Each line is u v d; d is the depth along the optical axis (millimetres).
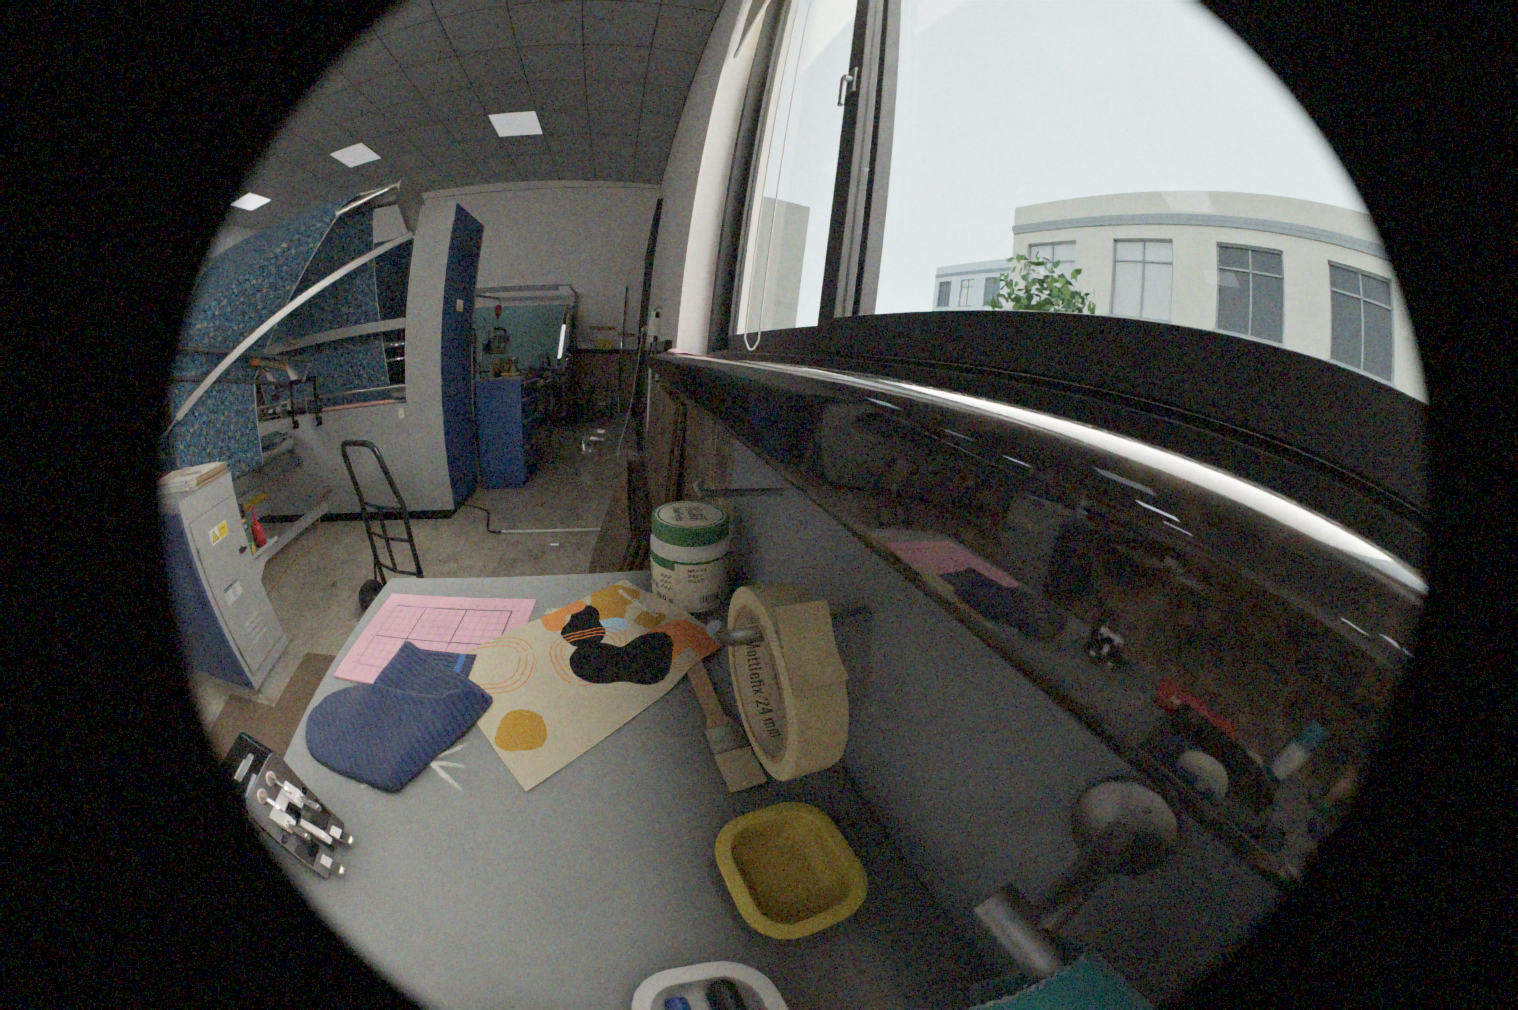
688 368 439
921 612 156
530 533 1980
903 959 93
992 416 82
